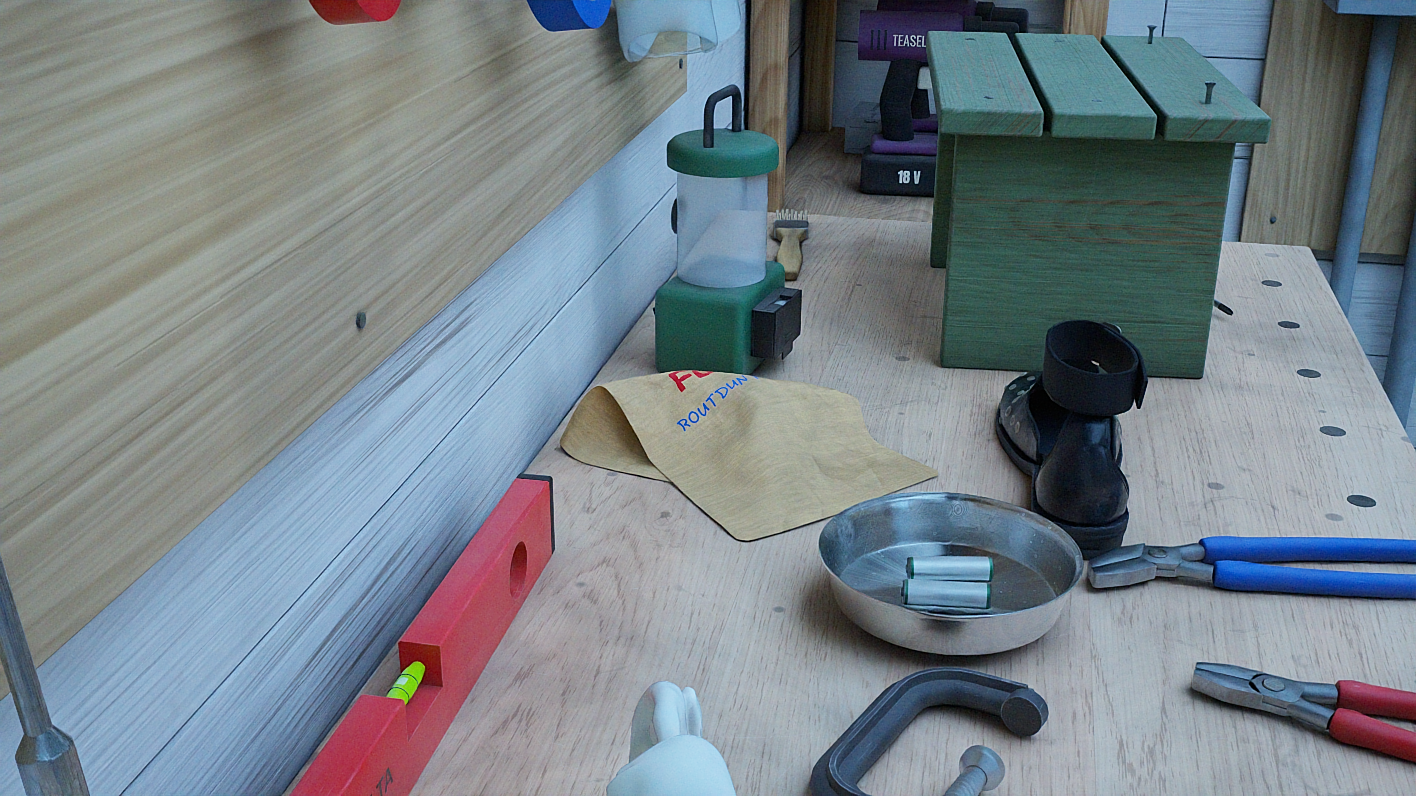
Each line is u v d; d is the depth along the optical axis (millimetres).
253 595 700
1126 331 1234
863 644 866
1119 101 1175
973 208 1208
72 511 518
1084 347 1006
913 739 783
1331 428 1153
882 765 762
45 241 491
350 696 818
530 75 954
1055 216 1204
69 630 522
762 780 750
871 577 913
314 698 774
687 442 1084
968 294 1235
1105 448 930
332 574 782
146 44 538
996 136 1185
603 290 1255
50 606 510
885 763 764
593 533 987
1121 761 767
